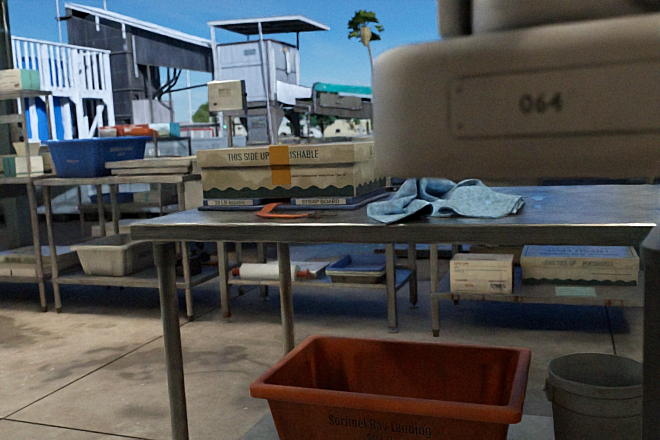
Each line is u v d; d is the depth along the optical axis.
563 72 0.364
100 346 3.427
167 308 1.421
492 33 0.395
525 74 0.375
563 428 1.502
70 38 16.497
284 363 1.670
